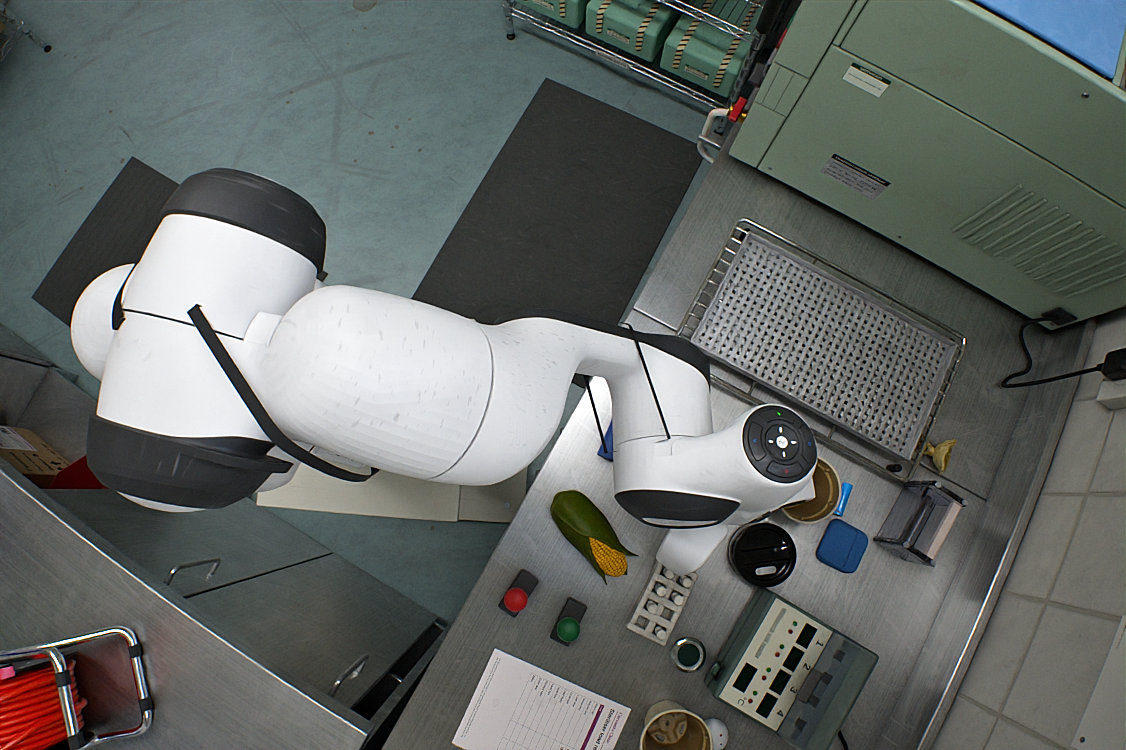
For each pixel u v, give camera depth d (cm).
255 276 34.4
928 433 87.4
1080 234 70.4
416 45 205.9
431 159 197.3
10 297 188.7
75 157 198.6
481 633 85.3
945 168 74.4
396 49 205.6
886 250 96.3
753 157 94.3
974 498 88.8
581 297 187.8
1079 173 62.9
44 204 195.2
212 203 33.7
